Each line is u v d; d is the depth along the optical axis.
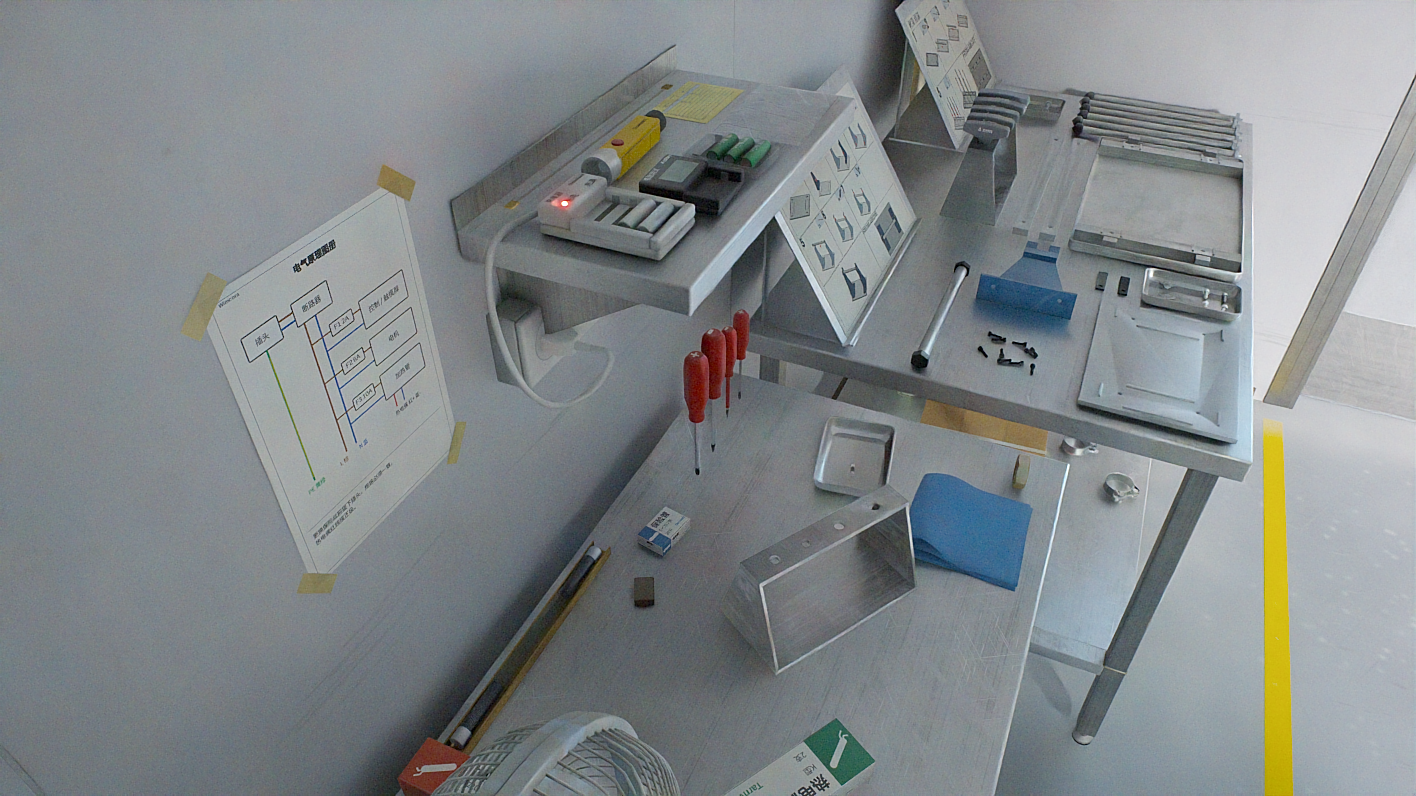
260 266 0.665
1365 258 2.316
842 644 1.065
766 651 1.032
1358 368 2.545
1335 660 1.977
